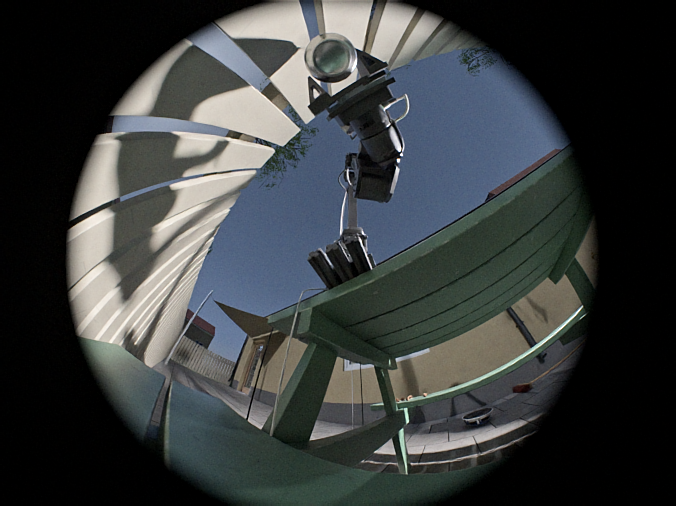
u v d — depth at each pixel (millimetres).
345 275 310
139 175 71
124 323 150
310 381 238
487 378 296
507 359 704
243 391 3157
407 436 619
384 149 166
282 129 304
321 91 102
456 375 1051
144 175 80
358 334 414
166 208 173
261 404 2076
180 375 1370
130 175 57
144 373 62
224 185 337
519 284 271
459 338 1339
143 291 221
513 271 233
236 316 3834
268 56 67
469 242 195
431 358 1429
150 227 153
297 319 366
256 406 1720
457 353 1230
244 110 147
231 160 261
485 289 283
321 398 228
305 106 254
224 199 416
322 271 305
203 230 445
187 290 842
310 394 217
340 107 115
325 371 287
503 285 271
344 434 181
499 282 262
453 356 1242
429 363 1398
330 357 330
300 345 3231
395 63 168
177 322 1169
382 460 339
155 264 237
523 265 216
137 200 94
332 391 1894
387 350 537
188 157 138
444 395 381
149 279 240
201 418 60
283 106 225
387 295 287
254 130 224
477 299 309
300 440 132
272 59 75
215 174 276
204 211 347
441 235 215
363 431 198
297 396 194
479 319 408
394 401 459
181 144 105
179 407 55
